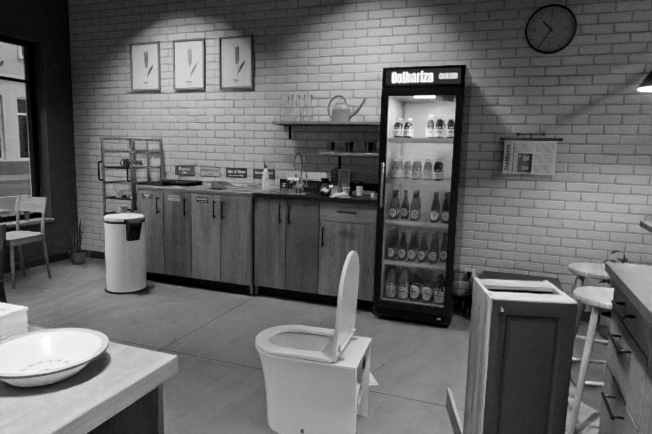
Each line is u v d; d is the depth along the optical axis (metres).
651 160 3.646
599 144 3.754
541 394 1.757
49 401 0.817
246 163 4.860
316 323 3.753
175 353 3.146
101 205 5.589
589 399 2.682
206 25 4.835
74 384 0.877
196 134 5.029
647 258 3.729
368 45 4.293
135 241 4.361
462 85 3.429
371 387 2.758
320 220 4.108
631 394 1.646
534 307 1.718
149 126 5.224
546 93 3.839
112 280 4.355
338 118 4.279
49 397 0.830
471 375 2.009
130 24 5.154
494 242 4.110
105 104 5.398
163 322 3.694
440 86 3.483
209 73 4.887
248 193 4.264
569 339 1.721
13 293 4.313
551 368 1.742
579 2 3.688
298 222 4.159
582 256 3.886
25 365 0.934
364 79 4.339
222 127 4.909
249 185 4.704
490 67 3.963
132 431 1.056
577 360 2.572
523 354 1.744
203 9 4.826
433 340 3.470
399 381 2.838
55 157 5.397
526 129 3.922
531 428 1.778
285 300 4.304
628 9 3.584
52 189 5.390
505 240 4.078
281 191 4.342
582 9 3.689
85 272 5.078
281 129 4.681
